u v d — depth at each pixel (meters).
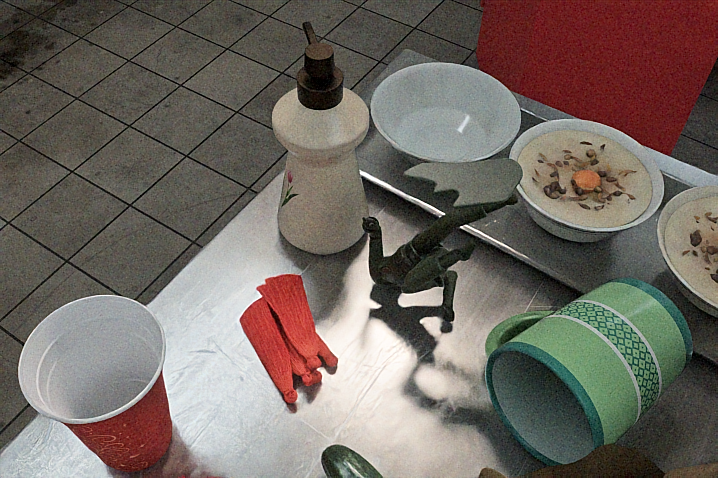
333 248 0.552
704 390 0.499
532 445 0.463
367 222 0.478
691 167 0.640
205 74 1.995
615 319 0.435
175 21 2.154
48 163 1.767
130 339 0.431
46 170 1.752
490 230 0.588
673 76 1.512
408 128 0.641
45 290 1.527
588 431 0.461
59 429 0.472
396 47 2.088
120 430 0.393
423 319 0.533
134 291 1.530
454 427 0.479
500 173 0.433
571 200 0.550
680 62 1.483
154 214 1.668
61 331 0.409
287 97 0.492
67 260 1.579
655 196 0.546
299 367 0.489
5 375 1.397
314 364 0.482
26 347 0.388
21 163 1.766
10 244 1.604
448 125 0.650
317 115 0.472
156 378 0.379
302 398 0.491
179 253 1.597
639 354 0.424
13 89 1.944
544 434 0.469
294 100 0.482
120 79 1.976
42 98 1.922
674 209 0.544
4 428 1.327
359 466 0.433
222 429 0.475
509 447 0.471
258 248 0.572
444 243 0.579
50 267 1.566
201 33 2.116
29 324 1.472
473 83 0.641
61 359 0.415
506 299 0.546
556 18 1.395
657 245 0.581
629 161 0.575
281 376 0.488
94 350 0.434
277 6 2.211
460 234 0.585
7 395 1.370
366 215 0.564
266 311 0.511
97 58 2.035
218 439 0.471
